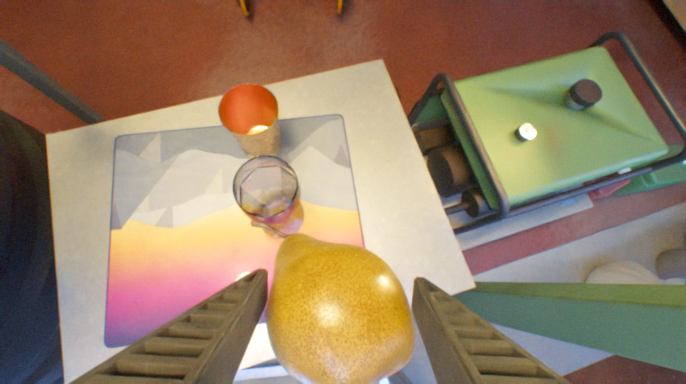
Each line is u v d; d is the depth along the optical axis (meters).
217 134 0.564
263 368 1.212
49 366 0.717
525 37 1.931
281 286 0.159
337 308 0.142
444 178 1.138
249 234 0.518
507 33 1.931
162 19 1.800
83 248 0.497
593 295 0.353
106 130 0.555
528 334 1.443
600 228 1.609
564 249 1.568
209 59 1.745
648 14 2.050
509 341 0.110
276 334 0.152
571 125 0.918
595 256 1.568
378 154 0.575
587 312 0.350
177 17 1.811
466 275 0.523
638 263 1.572
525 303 0.453
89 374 0.086
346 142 0.575
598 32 1.979
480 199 0.994
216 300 0.130
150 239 0.505
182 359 0.094
